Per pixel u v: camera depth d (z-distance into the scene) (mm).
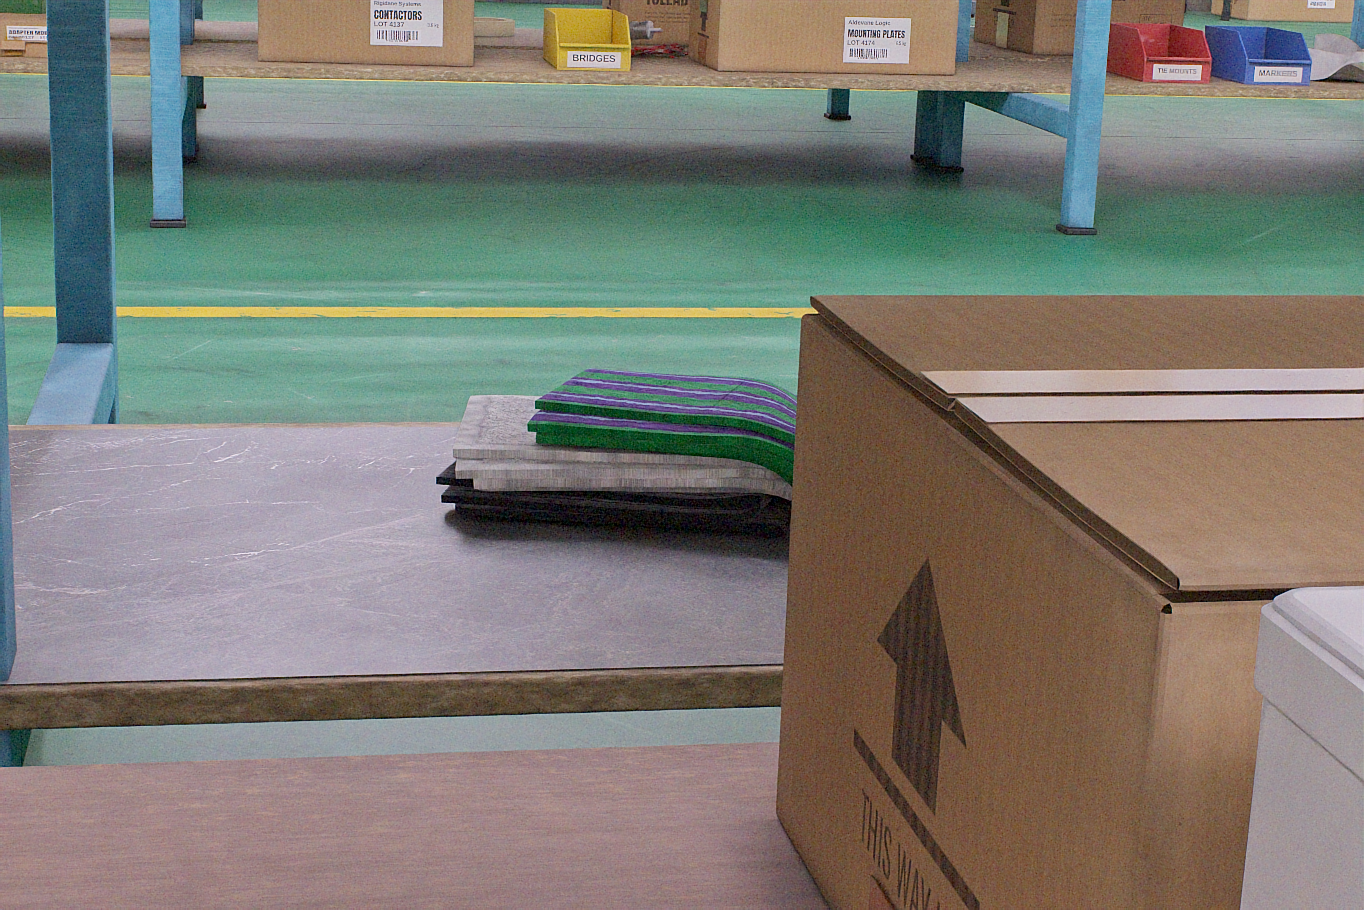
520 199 3208
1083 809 434
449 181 3355
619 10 3696
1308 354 582
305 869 634
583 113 4289
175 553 988
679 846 658
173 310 2368
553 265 2709
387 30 3197
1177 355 576
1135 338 595
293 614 916
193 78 3440
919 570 534
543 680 859
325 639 889
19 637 878
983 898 492
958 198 3380
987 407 508
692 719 1303
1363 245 3089
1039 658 457
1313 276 2833
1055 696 448
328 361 2164
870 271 2749
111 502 1060
